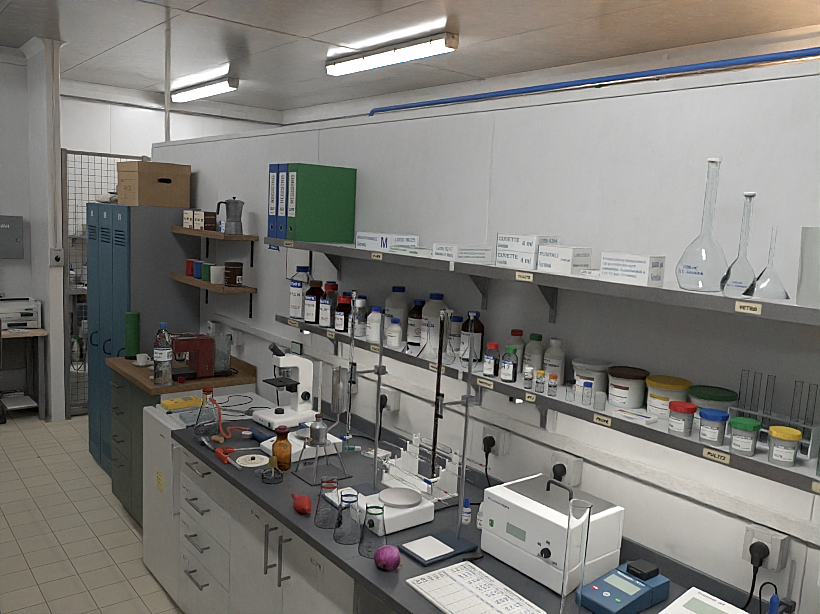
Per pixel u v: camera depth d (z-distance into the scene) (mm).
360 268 3000
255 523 2418
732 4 3626
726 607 1662
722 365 1771
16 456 4942
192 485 2860
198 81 6840
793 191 1619
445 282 2577
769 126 1654
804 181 1600
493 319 2394
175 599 3168
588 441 2106
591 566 1841
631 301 1968
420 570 1880
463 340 2353
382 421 2926
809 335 1607
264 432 2950
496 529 1952
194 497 2849
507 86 5756
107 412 4543
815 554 1618
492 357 2135
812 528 1600
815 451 1541
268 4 4085
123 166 4269
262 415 3026
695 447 1581
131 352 4040
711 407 1681
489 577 1851
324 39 4858
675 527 1894
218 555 2684
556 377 1952
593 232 2057
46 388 5825
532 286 2250
